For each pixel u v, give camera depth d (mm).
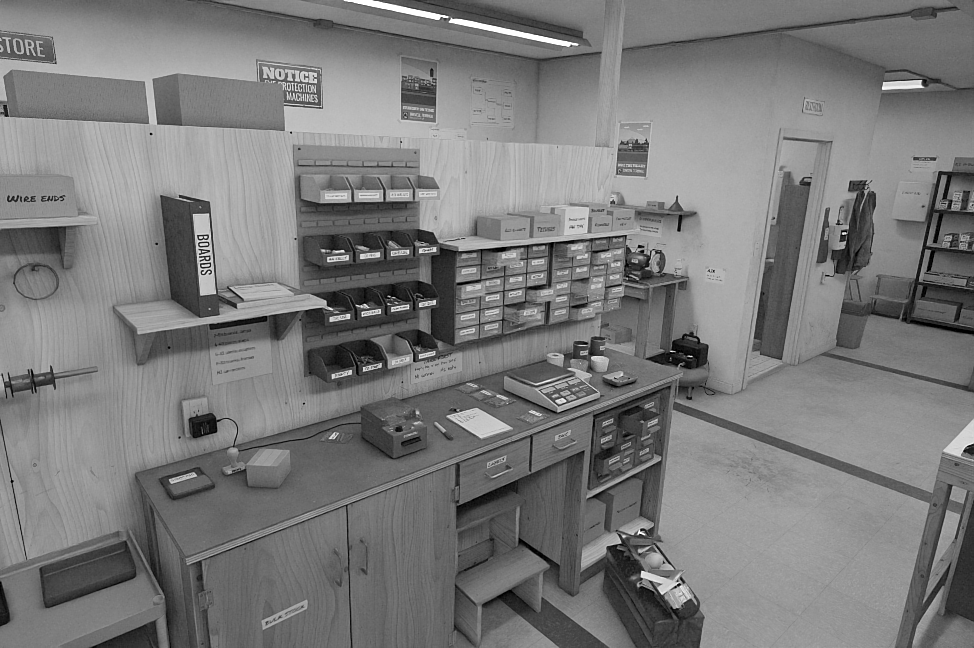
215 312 1600
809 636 2485
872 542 3120
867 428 4477
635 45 5015
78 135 1545
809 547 3063
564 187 2765
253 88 1912
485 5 3830
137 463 1808
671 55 5009
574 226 2604
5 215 1346
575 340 3057
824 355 6165
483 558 2723
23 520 1646
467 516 2448
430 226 2322
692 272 5157
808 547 3063
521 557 2556
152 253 1714
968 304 7414
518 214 2494
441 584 2059
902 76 6251
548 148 2645
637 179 5428
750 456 3993
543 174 2659
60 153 1528
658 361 5346
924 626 2559
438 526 1990
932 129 7425
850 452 4093
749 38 4524
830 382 5403
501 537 2694
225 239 1836
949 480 2110
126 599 1526
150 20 3864
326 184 1996
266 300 1727
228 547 1513
